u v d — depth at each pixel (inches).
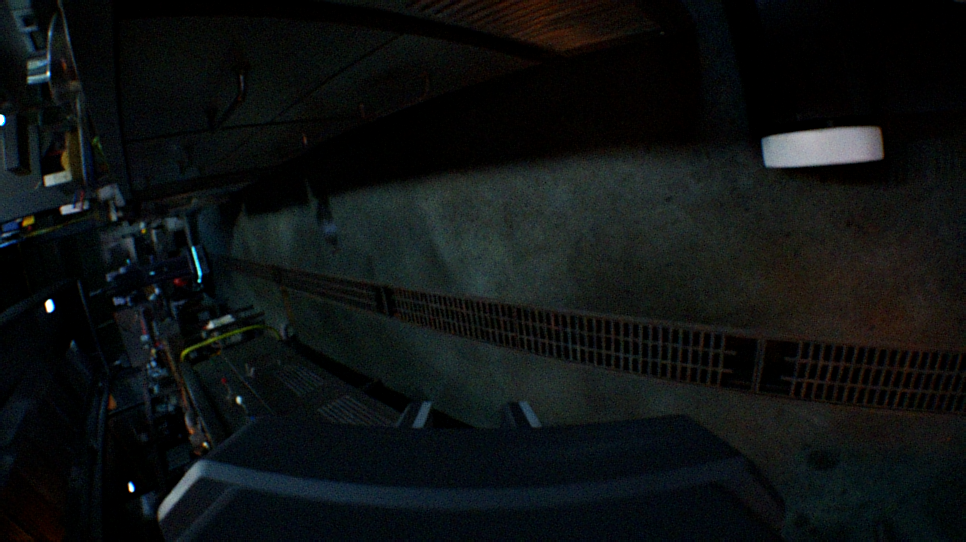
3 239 66.27
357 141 54.49
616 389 36.46
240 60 15.65
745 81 22.70
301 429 2.57
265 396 59.80
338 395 59.36
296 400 58.26
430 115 43.68
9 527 31.25
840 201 20.26
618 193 31.83
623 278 33.43
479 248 43.83
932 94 10.77
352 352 72.76
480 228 42.99
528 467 2.21
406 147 47.71
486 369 48.18
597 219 33.73
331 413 53.77
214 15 10.81
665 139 27.99
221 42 13.04
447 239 46.86
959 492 13.79
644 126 28.81
